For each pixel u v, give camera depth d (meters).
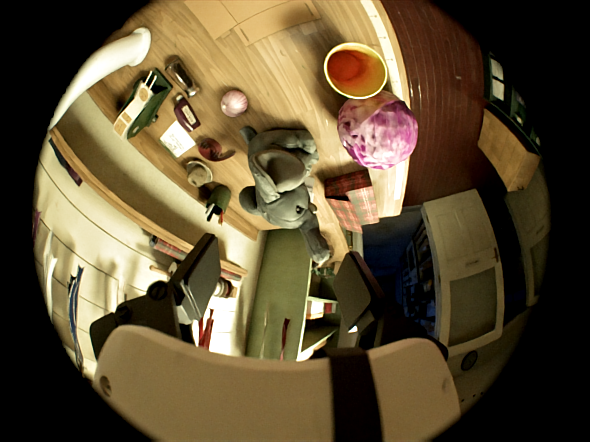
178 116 0.243
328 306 1.200
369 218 0.482
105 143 0.173
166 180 0.421
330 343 1.325
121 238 0.248
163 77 0.161
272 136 0.290
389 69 0.149
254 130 0.337
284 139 0.292
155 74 0.141
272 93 0.249
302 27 0.113
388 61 0.135
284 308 0.670
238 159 0.428
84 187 0.122
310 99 0.253
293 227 0.295
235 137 0.358
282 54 0.168
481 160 0.683
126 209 0.220
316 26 0.107
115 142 0.210
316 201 0.562
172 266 0.368
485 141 0.437
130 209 0.231
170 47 0.097
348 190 0.389
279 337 0.596
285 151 0.292
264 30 0.118
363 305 0.060
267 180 0.229
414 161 1.145
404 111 0.143
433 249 1.344
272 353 0.558
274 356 0.545
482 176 0.817
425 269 1.806
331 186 0.431
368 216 0.473
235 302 0.626
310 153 0.348
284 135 0.294
